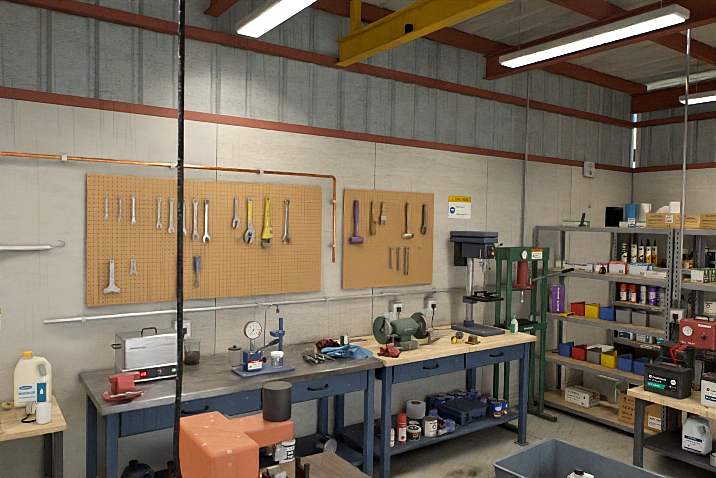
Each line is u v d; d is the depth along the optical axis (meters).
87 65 3.257
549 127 5.732
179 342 1.413
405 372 3.779
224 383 3.061
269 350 3.847
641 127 6.525
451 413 4.396
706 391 3.676
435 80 4.716
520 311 5.466
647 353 6.406
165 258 3.449
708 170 5.865
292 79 4.014
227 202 3.667
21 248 2.994
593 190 6.101
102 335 3.280
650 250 6.031
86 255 3.214
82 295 3.210
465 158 4.950
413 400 4.580
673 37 4.634
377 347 3.997
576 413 5.102
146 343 3.039
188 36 3.541
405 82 4.616
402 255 4.543
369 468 3.632
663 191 6.249
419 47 4.689
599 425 4.996
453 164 4.868
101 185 3.224
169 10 3.500
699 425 3.872
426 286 4.740
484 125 5.177
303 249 4.010
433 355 3.861
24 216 3.030
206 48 3.645
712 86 5.763
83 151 3.185
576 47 3.584
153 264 3.409
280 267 3.909
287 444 3.427
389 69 4.430
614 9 4.122
